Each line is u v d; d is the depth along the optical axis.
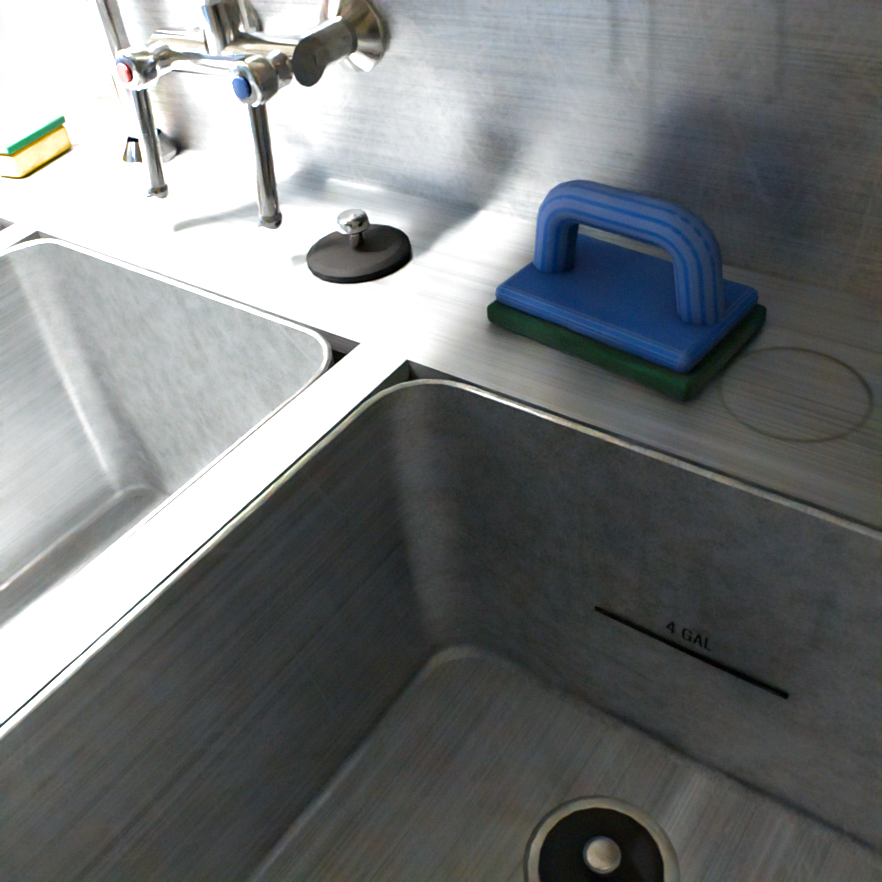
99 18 0.633
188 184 0.656
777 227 0.424
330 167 0.615
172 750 0.371
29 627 0.335
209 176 0.661
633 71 0.427
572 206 0.401
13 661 0.322
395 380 0.433
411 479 0.453
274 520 0.382
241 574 0.374
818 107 0.377
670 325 0.386
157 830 0.378
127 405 0.696
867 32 0.346
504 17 0.456
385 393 0.418
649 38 0.411
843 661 0.347
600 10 0.419
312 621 0.426
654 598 0.404
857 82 0.360
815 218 0.408
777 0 0.362
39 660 0.321
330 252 0.519
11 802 0.307
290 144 0.629
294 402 0.422
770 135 0.400
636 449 0.360
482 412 0.412
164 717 0.361
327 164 0.615
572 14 0.430
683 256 0.369
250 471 0.387
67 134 0.758
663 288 0.410
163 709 0.359
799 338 0.398
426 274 0.496
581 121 0.463
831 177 0.392
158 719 0.358
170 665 0.355
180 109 0.690
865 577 0.316
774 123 0.395
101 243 0.599
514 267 0.487
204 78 0.648
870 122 0.366
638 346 0.383
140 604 0.336
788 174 0.405
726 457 0.347
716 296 0.376
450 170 0.544
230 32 0.508
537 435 0.395
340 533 0.424
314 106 0.590
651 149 0.446
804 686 0.370
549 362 0.415
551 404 0.390
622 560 0.405
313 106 0.590
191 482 0.389
